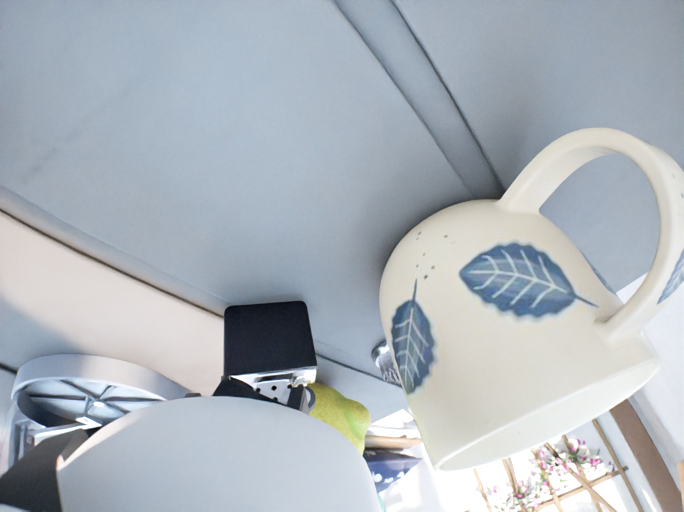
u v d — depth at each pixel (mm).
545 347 85
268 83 91
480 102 109
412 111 107
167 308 146
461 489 701
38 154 87
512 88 107
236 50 83
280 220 126
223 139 100
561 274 98
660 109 124
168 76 83
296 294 158
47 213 104
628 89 115
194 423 61
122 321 146
